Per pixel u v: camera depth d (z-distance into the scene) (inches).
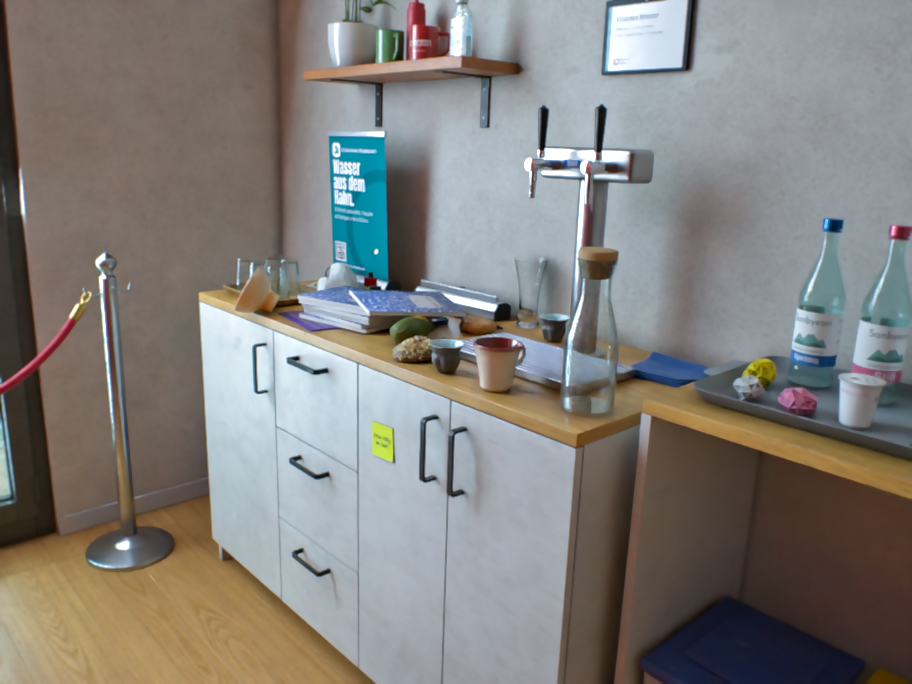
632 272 69.61
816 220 56.62
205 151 105.30
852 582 57.96
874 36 51.78
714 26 60.32
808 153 56.33
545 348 66.26
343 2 96.26
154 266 103.79
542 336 73.58
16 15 86.68
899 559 55.11
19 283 94.04
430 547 62.16
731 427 45.19
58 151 92.75
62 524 102.06
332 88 100.70
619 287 70.93
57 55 90.45
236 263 111.92
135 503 108.55
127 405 105.15
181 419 111.03
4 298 92.39
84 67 92.75
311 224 109.30
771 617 59.50
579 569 52.01
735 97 59.91
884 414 47.53
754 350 61.82
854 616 58.19
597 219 63.63
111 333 91.56
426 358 63.07
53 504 102.31
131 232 100.77
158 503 110.96
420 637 65.13
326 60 100.82
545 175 65.94
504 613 56.42
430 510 61.43
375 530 67.99
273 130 111.53
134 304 102.99
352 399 67.70
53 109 91.40
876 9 51.42
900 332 47.70
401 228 93.96
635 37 65.35
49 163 92.34
